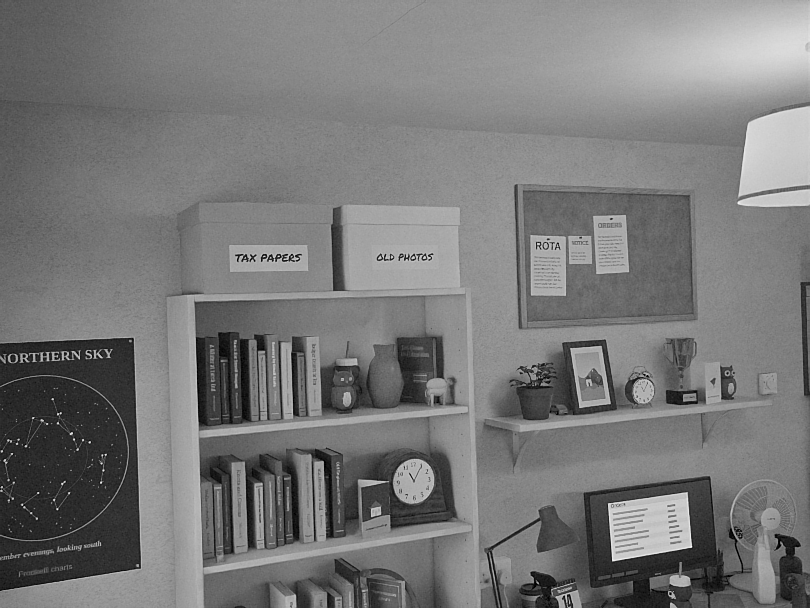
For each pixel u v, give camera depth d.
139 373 2.507
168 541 2.538
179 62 2.056
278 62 2.081
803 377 3.648
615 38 1.978
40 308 2.397
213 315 2.568
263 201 2.667
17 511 2.366
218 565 2.302
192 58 2.027
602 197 3.201
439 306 2.774
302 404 2.513
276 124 2.687
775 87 2.509
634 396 3.093
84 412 2.440
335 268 2.530
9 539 2.357
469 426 2.625
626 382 3.256
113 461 2.472
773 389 3.542
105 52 1.961
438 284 2.579
